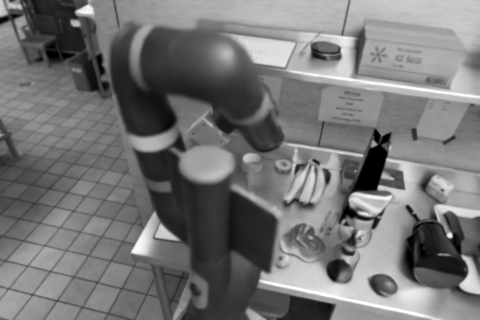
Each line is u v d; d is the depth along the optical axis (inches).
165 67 19.11
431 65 37.01
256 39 46.90
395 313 40.16
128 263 82.60
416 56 36.83
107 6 50.81
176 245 45.66
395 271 43.97
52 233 88.45
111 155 114.49
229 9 47.32
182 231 29.54
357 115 52.94
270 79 52.33
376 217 38.12
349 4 43.70
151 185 28.45
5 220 91.05
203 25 48.86
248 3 46.30
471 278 43.45
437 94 37.70
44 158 111.72
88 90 146.41
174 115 26.52
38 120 128.86
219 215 21.64
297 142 58.67
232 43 18.49
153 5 49.22
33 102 138.88
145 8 49.74
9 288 76.18
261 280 42.17
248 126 24.60
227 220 22.68
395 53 37.19
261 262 23.36
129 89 21.29
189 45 18.37
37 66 165.18
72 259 82.71
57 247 85.18
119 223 92.08
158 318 72.50
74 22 159.47
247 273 27.69
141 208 79.34
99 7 51.18
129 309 73.73
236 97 19.81
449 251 39.72
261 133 26.63
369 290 41.70
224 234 23.23
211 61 18.00
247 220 21.83
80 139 120.68
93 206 96.39
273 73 40.34
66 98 142.53
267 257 22.64
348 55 44.45
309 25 46.38
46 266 80.89
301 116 55.37
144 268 81.75
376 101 50.86
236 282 27.55
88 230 89.75
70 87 150.11
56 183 102.90
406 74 38.27
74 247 85.42
